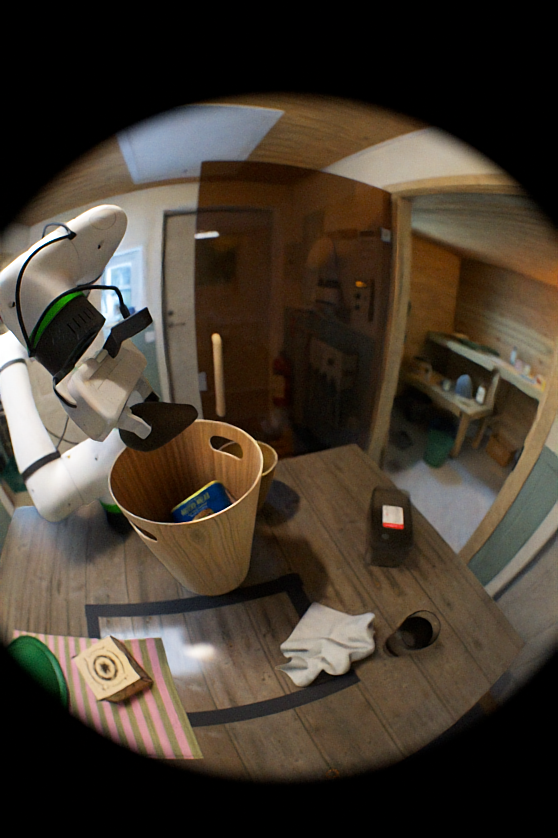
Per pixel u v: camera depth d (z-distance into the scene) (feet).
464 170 1.224
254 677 1.151
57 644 0.936
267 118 1.523
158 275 5.214
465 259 7.214
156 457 1.676
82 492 1.564
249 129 1.830
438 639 1.258
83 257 0.696
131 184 3.066
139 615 1.415
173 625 1.412
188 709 0.869
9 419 1.224
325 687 1.084
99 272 0.986
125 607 1.440
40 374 4.295
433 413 10.162
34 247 0.476
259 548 2.060
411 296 7.960
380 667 1.168
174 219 4.881
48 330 0.632
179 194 4.086
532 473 1.858
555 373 1.404
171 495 1.839
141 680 0.897
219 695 1.004
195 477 1.883
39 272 0.524
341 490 2.631
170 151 2.131
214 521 1.107
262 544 2.094
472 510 5.751
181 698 0.932
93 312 0.776
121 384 0.917
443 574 1.745
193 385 7.825
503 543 2.217
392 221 2.750
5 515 2.796
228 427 1.673
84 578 1.540
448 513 5.760
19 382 1.281
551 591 1.475
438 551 1.952
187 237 5.355
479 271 6.913
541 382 5.330
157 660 1.139
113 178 2.450
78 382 0.678
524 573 1.974
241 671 1.183
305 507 2.445
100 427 0.741
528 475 1.890
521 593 1.940
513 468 2.143
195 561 1.267
